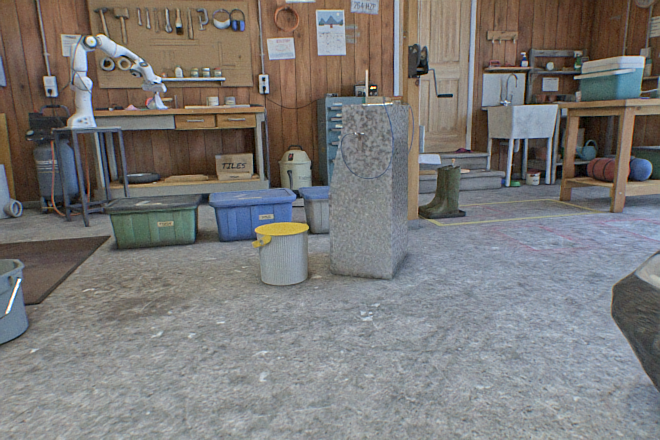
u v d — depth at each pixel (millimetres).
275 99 4682
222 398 1270
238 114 4088
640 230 2932
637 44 4711
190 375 1391
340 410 1202
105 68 4205
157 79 3802
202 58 4428
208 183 4157
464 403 1217
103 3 4153
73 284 2228
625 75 3353
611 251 2507
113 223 2782
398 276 2209
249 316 1802
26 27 4088
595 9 5211
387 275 2172
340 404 1228
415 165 3075
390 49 4825
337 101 4344
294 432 1123
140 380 1371
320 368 1409
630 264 2285
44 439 1123
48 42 4149
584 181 3764
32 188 4376
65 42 4176
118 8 4134
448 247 2675
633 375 1323
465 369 1380
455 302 1880
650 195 4137
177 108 4286
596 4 5192
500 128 4862
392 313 1791
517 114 4648
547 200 4040
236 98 4599
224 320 1772
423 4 4804
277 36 4557
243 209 2917
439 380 1326
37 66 4170
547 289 1991
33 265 2538
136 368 1440
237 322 1751
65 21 4142
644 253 2455
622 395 1232
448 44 4953
